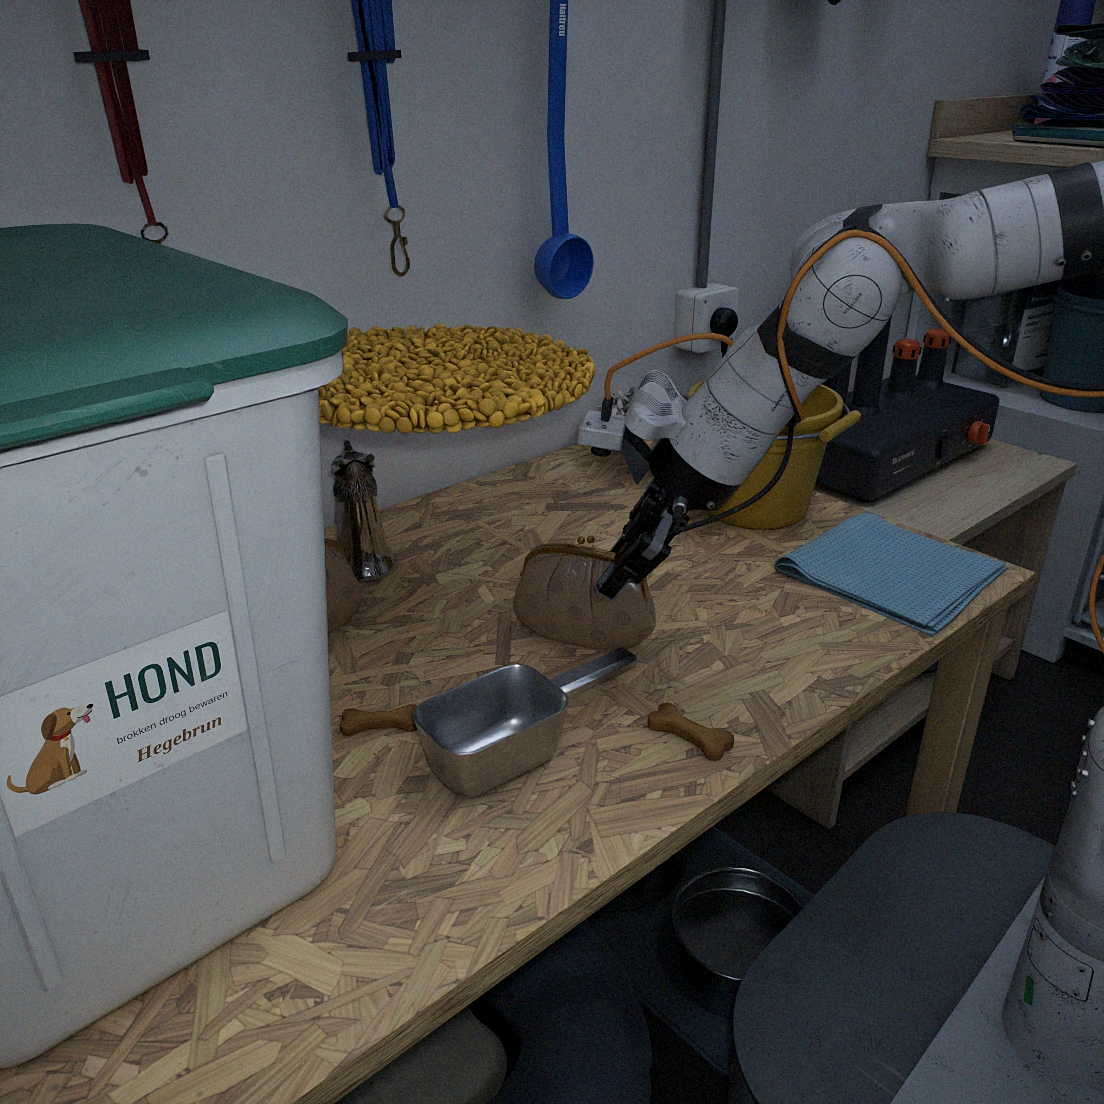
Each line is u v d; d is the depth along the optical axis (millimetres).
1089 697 1732
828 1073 788
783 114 1390
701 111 1279
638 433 721
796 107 1403
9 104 768
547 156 1137
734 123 1329
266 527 485
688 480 742
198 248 906
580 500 1168
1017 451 1619
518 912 612
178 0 822
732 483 746
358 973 572
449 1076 1033
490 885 632
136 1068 519
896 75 1537
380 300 1055
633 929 1277
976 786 1525
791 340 657
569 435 1328
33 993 501
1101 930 696
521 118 1094
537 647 882
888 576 985
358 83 953
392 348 832
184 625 475
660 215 1296
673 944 1210
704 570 1010
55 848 475
